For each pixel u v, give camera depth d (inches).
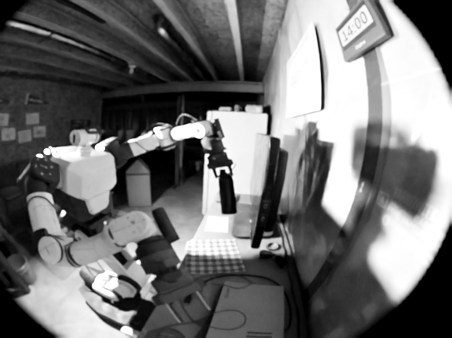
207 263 24.63
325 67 21.36
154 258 11.57
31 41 31.40
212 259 25.72
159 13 45.89
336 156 19.13
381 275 5.80
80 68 80.29
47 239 10.08
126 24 44.47
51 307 19.43
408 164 6.90
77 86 112.73
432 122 4.30
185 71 110.11
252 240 24.27
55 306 20.70
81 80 99.94
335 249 14.02
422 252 3.20
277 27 51.86
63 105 103.57
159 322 12.11
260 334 9.54
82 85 116.23
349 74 13.99
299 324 10.65
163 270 9.62
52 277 31.84
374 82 9.92
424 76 4.07
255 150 44.68
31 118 76.85
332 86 19.69
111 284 29.26
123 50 70.44
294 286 18.00
